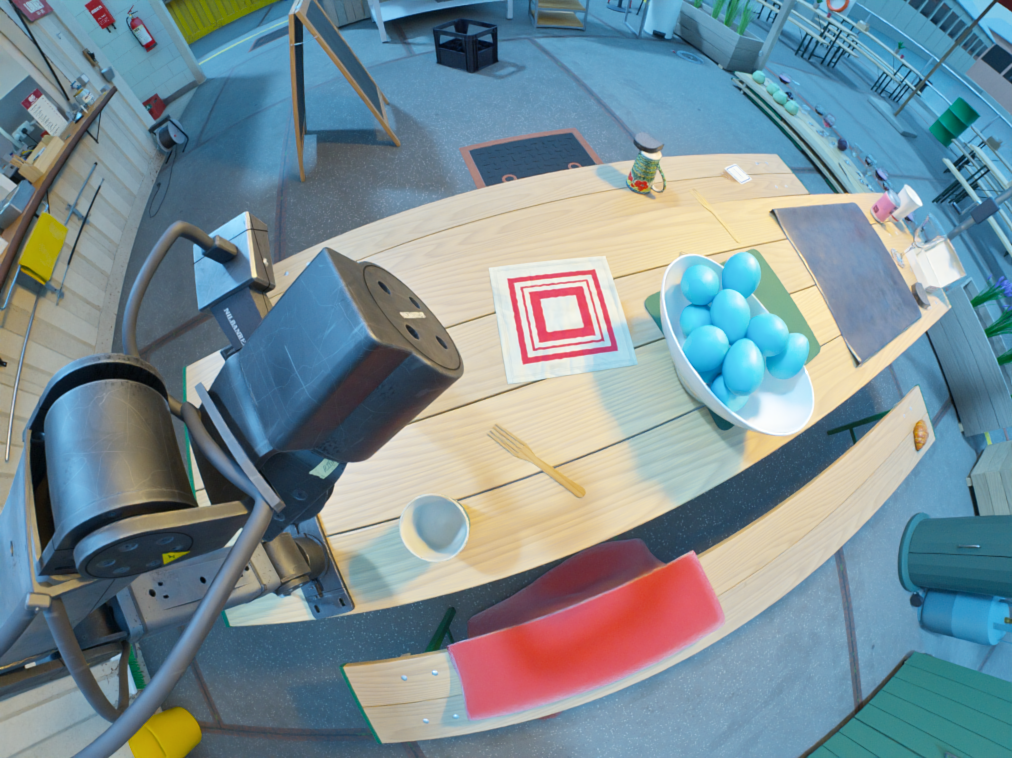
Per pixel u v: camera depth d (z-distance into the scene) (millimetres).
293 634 1045
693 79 2156
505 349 567
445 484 508
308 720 914
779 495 1217
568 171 1079
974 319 1055
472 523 492
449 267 613
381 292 129
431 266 614
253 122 1989
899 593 999
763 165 1161
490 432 531
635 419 537
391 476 510
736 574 720
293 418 106
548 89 1961
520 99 1911
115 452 64
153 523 67
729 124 1950
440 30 1786
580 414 539
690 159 1131
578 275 608
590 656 615
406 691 638
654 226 648
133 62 1730
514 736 942
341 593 445
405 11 2175
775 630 1034
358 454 139
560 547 482
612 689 642
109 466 61
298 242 1565
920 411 836
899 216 692
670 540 1183
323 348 104
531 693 571
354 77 1335
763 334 415
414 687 643
